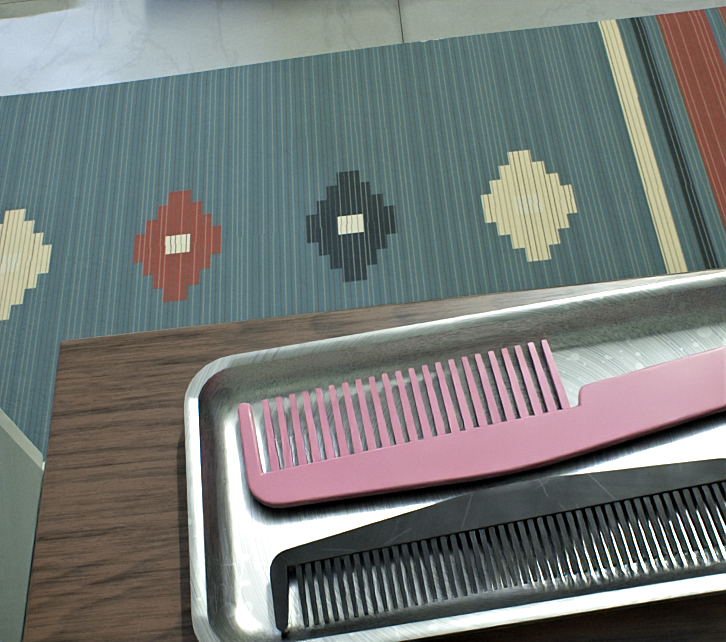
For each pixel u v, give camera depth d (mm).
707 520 320
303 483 340
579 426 341
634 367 358
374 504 341
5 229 1407
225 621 321
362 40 1542
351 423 352
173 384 377
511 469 336
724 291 361
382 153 1409
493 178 1364
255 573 332
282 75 1514
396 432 348
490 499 330
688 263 1257
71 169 1456
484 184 1360
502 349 361
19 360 1285
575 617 315
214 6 1621
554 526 324
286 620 316
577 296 379
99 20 1632
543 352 361
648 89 1420
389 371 366
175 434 365
